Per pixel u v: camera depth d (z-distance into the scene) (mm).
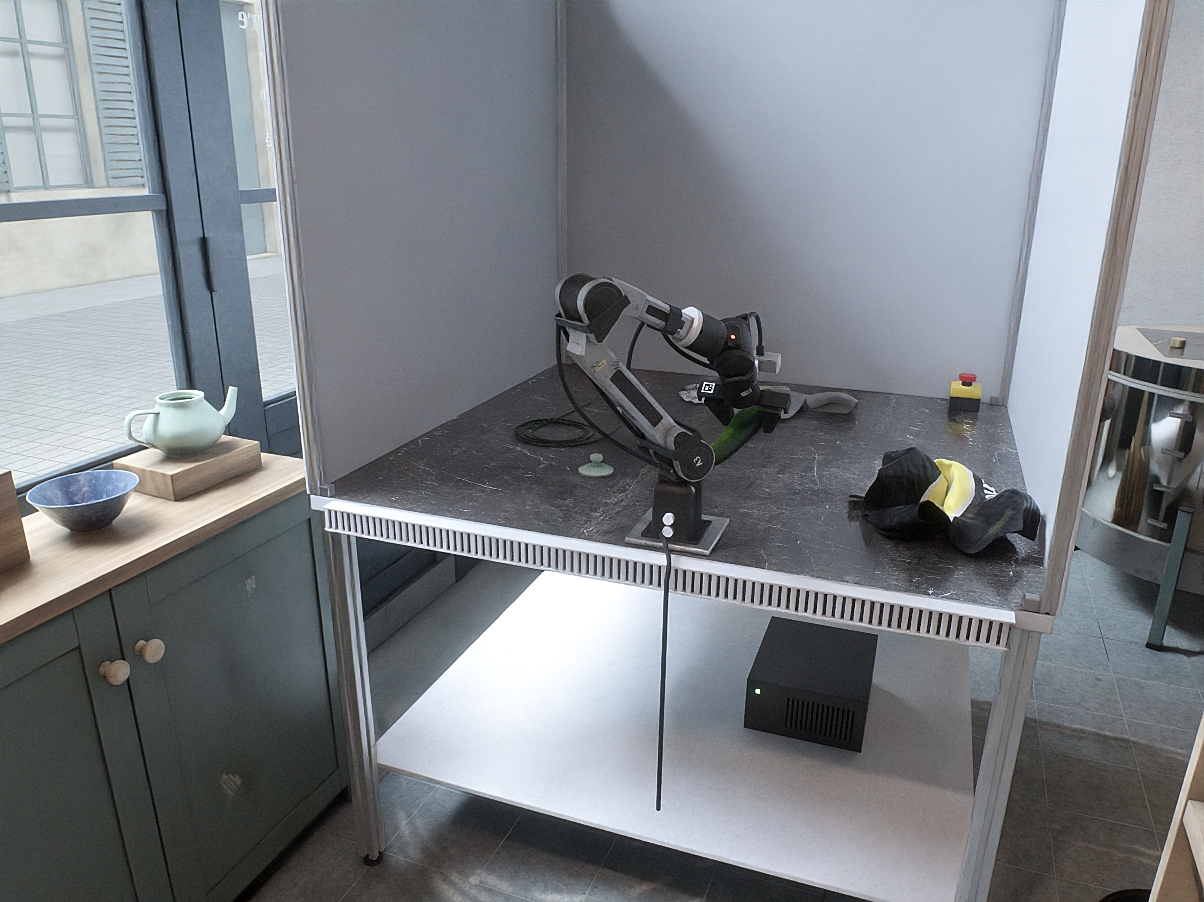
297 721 1708
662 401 2094
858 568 1257
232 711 1533
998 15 1871
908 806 1615
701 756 1750
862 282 2137
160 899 1415
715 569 1257
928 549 1320
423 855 1795
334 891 1700
